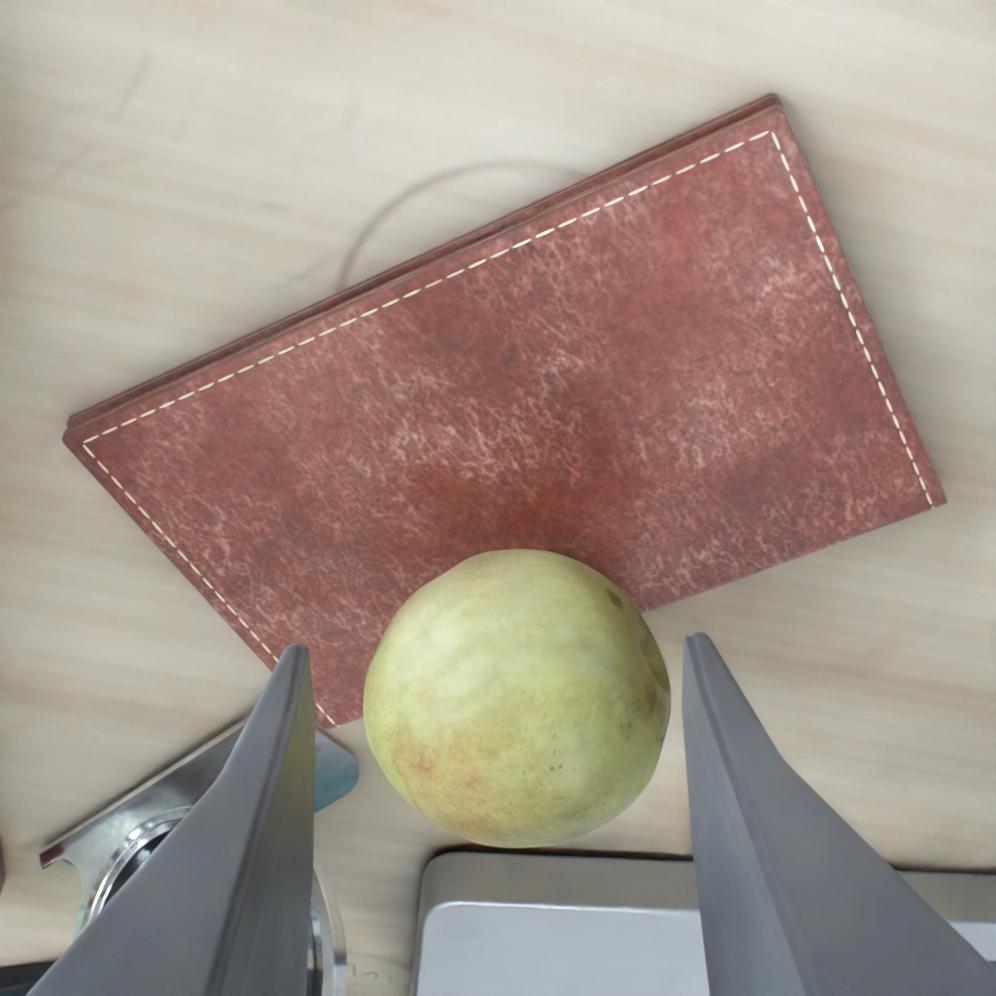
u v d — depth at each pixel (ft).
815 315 0.854
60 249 0.837
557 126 0.795
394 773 0.893
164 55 0.764
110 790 1.149
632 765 0.869
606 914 1.177
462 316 0.848
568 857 1.205
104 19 0.751
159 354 0.885
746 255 0.826
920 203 0.832
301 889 0.598
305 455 0.911
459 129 0.795
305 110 0.786
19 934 1.272
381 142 0.799
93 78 0.771
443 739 0.852
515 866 1.192
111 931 0.479
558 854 1.217
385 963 1.315
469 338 0.858
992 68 0.780
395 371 0.872
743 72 0.778
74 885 1.228
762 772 0.546
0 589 1.007
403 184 0.816
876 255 0.853
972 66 0.779
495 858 1.195
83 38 0.757
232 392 0.879
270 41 0.761
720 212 0.808
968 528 0.993
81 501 0.958
